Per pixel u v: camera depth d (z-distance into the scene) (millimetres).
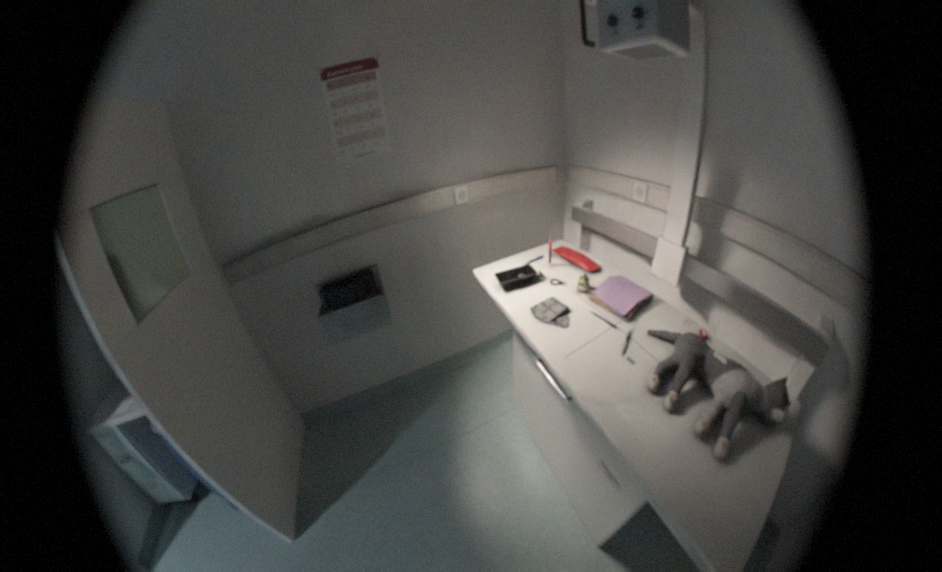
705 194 778
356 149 1109
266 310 1203
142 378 429
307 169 1049
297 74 862
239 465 805
